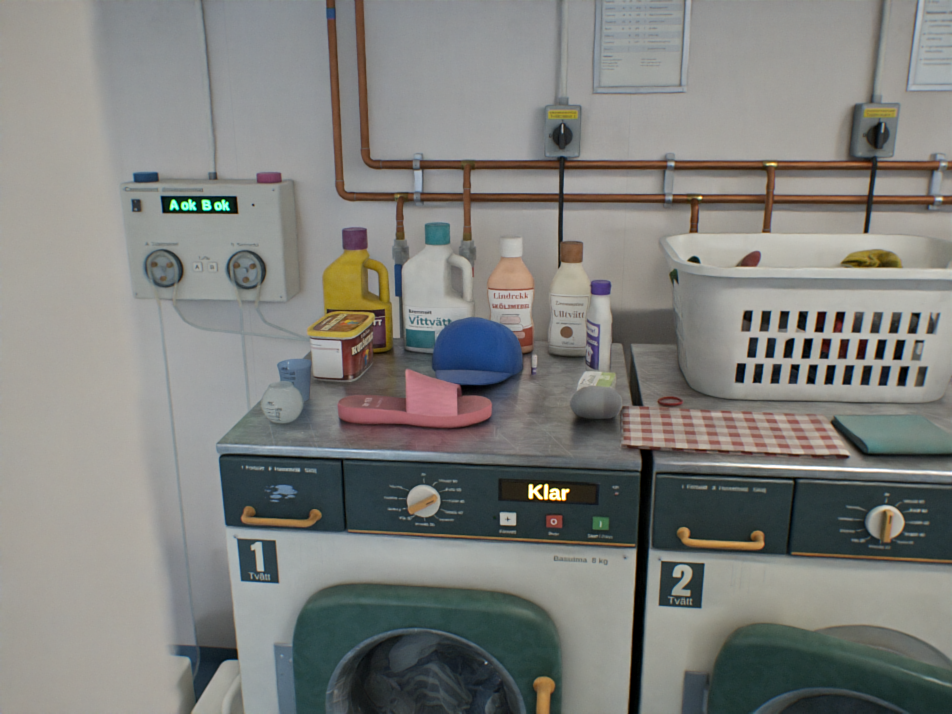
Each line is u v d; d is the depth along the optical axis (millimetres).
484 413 1532
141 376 2489
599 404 1521
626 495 1397
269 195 2168
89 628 161
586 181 2184
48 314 146
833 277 1506
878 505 1351
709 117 2105
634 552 1433
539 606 1484
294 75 2193
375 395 1595
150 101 2256
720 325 1584
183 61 2216
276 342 2409
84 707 160
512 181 2205
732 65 2066
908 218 2118
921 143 2066
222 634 2715
